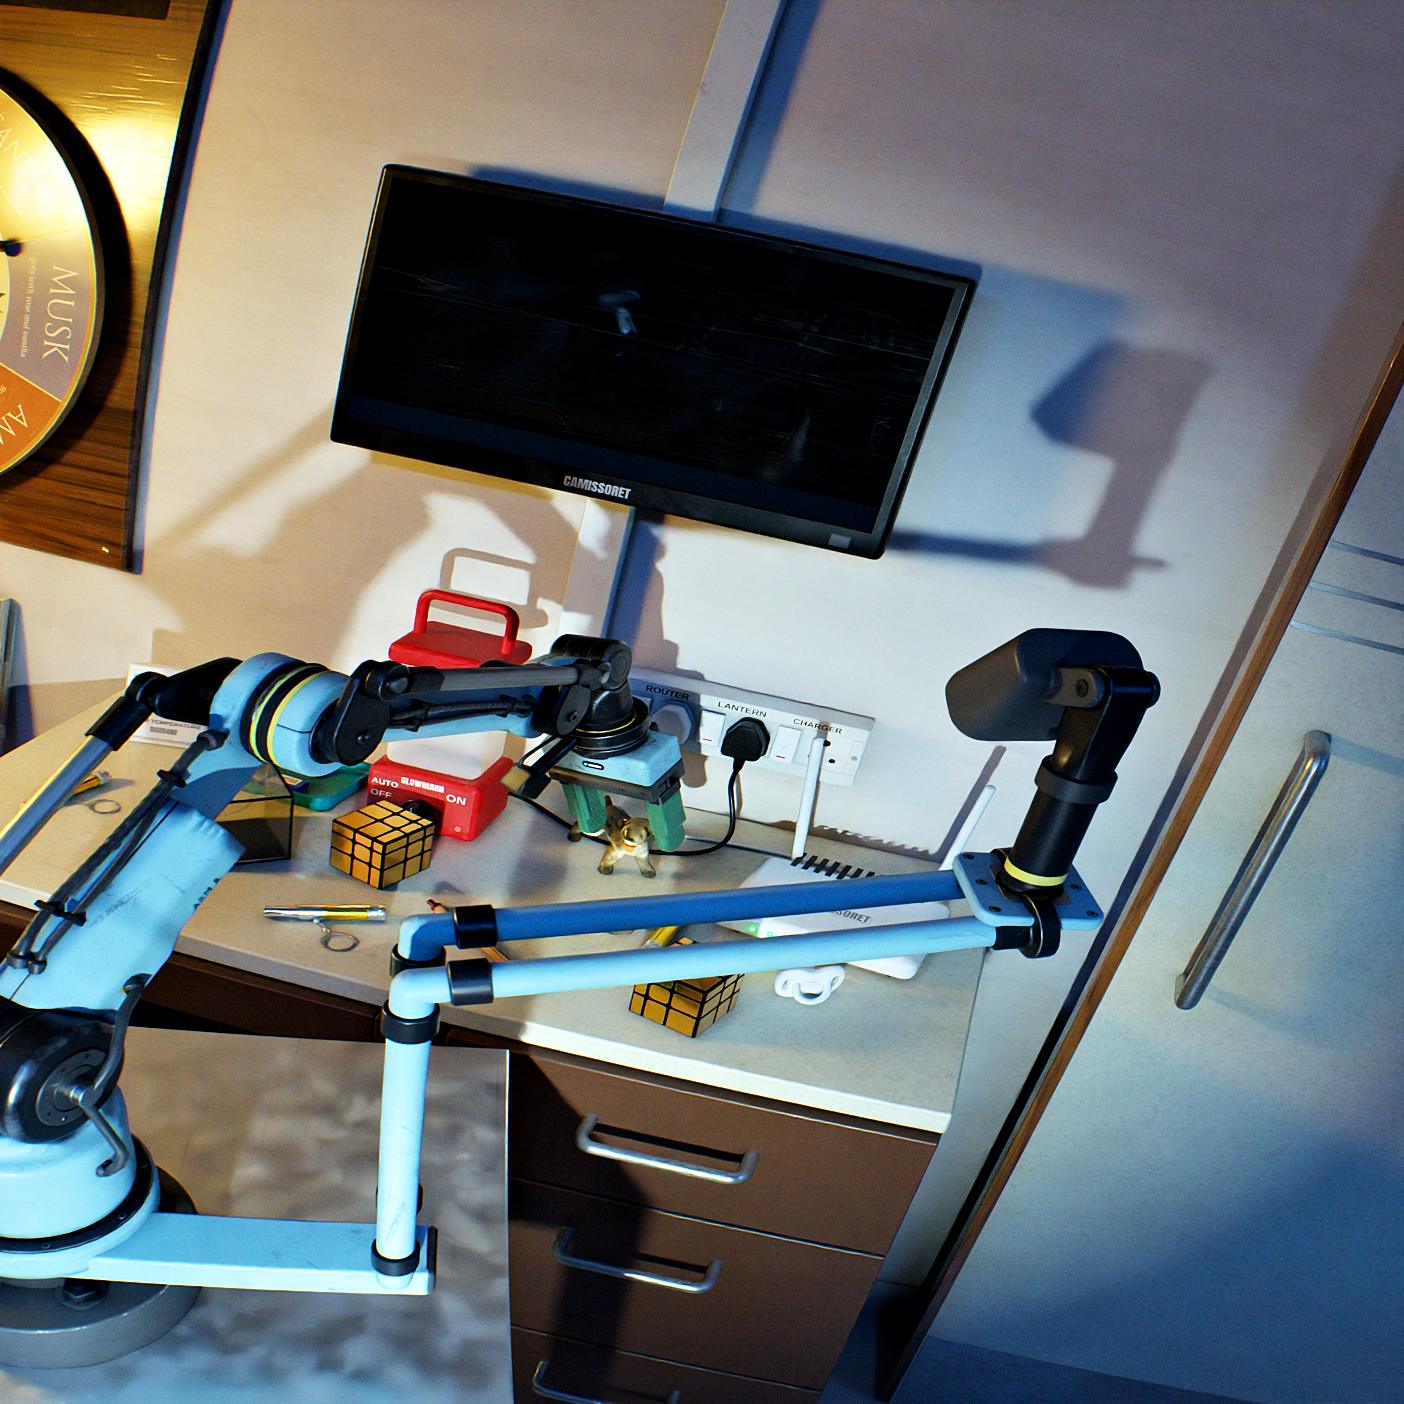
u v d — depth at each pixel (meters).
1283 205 1.053
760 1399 1.165
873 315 1.048
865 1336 1.641
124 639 1.279
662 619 1.244
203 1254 0.607
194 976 0.956
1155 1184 1.313
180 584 1.248
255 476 1.193
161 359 1.142
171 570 1.241
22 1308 0.572
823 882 0.644
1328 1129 1.259
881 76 1.018
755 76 1.005
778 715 1.244
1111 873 1.350
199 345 1.136
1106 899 1.364
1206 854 1.138
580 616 1.226
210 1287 0.669
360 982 0.958
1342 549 1.011
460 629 1.144
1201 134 1.030
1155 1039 1.230
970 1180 1.561
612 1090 0.982
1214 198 1.053
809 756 1.197
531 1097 0.990
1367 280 1.078
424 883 1.097
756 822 1.341
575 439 1.104
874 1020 1.077
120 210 1.063
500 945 1.046
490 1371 0.674
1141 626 1.227
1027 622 1.230
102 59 0.998
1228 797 1.113
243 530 1.219
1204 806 1.119
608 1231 1.059
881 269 1.032
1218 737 1.089
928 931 0.617
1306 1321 1.387
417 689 0.698
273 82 1.025
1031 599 1.220
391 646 1.087
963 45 1.004
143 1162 0.638
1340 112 1.016
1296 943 1.168
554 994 1.006
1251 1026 1.213
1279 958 1.177
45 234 1.047
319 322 1.124
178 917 0.619
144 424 1.172
